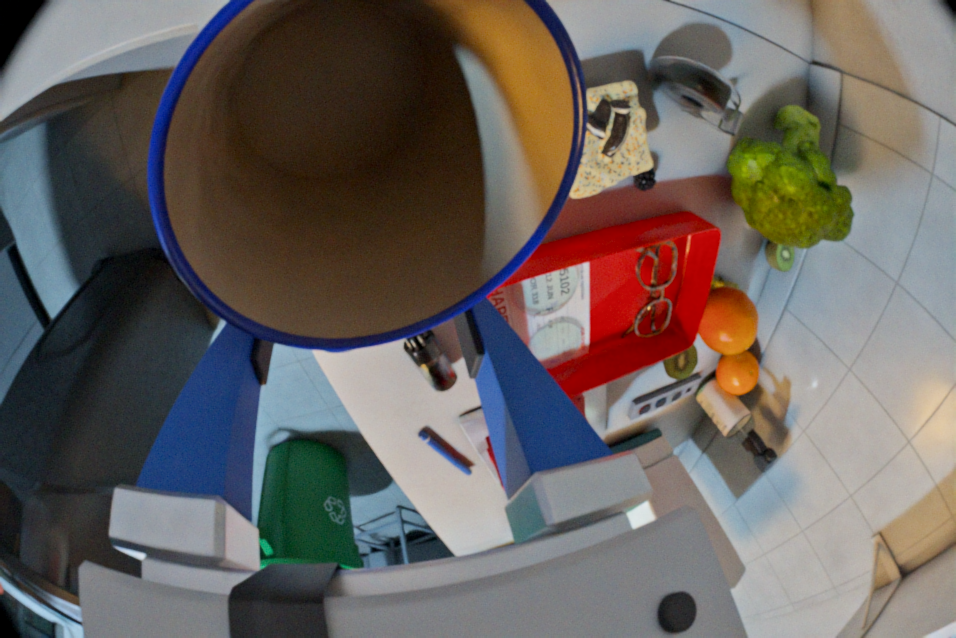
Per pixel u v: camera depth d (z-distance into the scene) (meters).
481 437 0.438
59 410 0.278
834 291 0.322
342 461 1.748
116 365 0.475
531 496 0.059
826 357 0.356
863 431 0.289
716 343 0.346
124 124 0.504
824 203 0.195
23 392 0.231
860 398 0.296
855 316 0.293
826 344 0.353
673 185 0.295
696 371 0.538
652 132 0.254
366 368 0.330
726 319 0.328
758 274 0.428
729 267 0.396
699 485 0.742
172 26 0.088
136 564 0.345
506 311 0.326
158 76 0.480
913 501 0.177
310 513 1.324
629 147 0.220
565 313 0.350
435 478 0.499
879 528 0.231
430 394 0.379
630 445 0.579
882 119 0.155
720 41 0.198
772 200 0.238
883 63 0.108
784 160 0.206
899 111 0.124
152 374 0.638
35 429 0.212
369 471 1.974
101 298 0.539
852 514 0.293
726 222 0.344
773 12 0.169
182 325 0.842
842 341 0.322
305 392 1.450
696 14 0.179
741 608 0.556
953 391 0.132
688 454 0.765
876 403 0.266
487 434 0.438
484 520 0.668
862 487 0.281
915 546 0.147
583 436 0.071
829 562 0.321
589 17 0.179
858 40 0.122
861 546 0.259
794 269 0.381
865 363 0.284
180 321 0.829
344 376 0.328
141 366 0.587
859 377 0.296
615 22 0.183
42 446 0.206
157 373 0.665
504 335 0.088
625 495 0.060
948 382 0.142
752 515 0.548
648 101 0.234
